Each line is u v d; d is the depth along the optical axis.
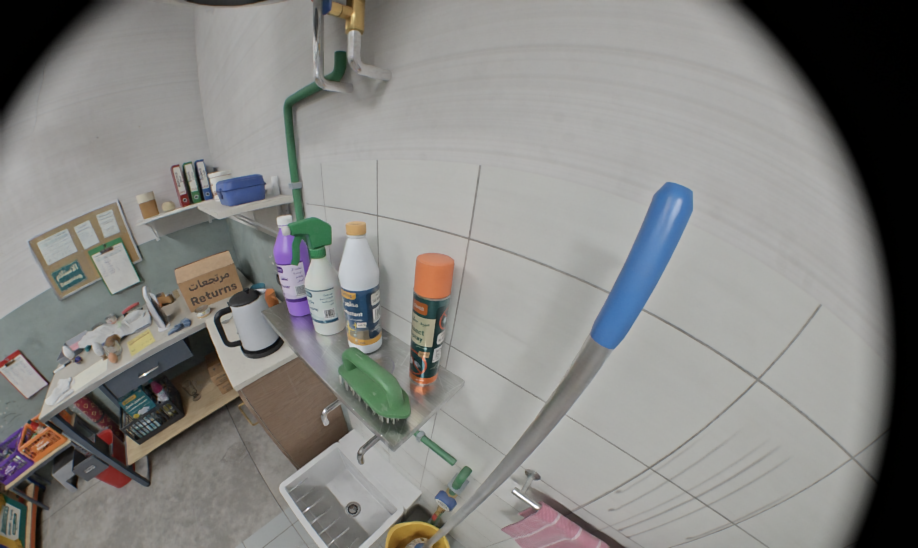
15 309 0.462
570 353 0.297
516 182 0.239
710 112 0.082
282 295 1.077
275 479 1.288
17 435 0.530
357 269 0.389
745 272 0.118
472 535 0.914
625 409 0.269
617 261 0.208
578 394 0.190
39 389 0.670
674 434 0.226
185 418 1.277
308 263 0.549
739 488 0.166
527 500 0.416
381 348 0.530
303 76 0.337
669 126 0.113
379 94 0.277
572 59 0.129
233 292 1.237
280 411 0.930
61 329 0.748
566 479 0.401
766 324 0.115
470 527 0.875
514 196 0.250
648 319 0.209
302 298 0.576
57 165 0.408
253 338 0.770
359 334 0.476
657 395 0.230
